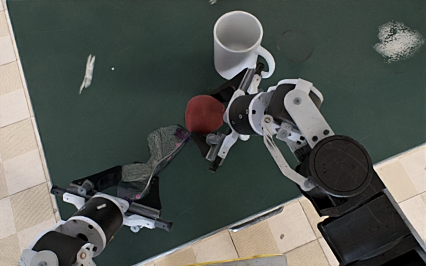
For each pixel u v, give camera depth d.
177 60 0.644
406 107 0.608
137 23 0.672
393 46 0.649
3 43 1.600
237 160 0.580
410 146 0.585
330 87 0.623
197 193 0.562
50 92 0.625
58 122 0.605
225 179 0.569
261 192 0.562
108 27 0.670
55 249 0.355
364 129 0.596
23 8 0.686
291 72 0.633
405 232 0.322
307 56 0.644
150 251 0.533
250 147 0.587
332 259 1.278
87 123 0.604
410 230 0.325
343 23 0.668
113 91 0.624
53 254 0.341
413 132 0.593
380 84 0.624
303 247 1.293
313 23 0.668
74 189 0.477
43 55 0.650
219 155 0.468
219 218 0.549
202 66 0.639
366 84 0.624
